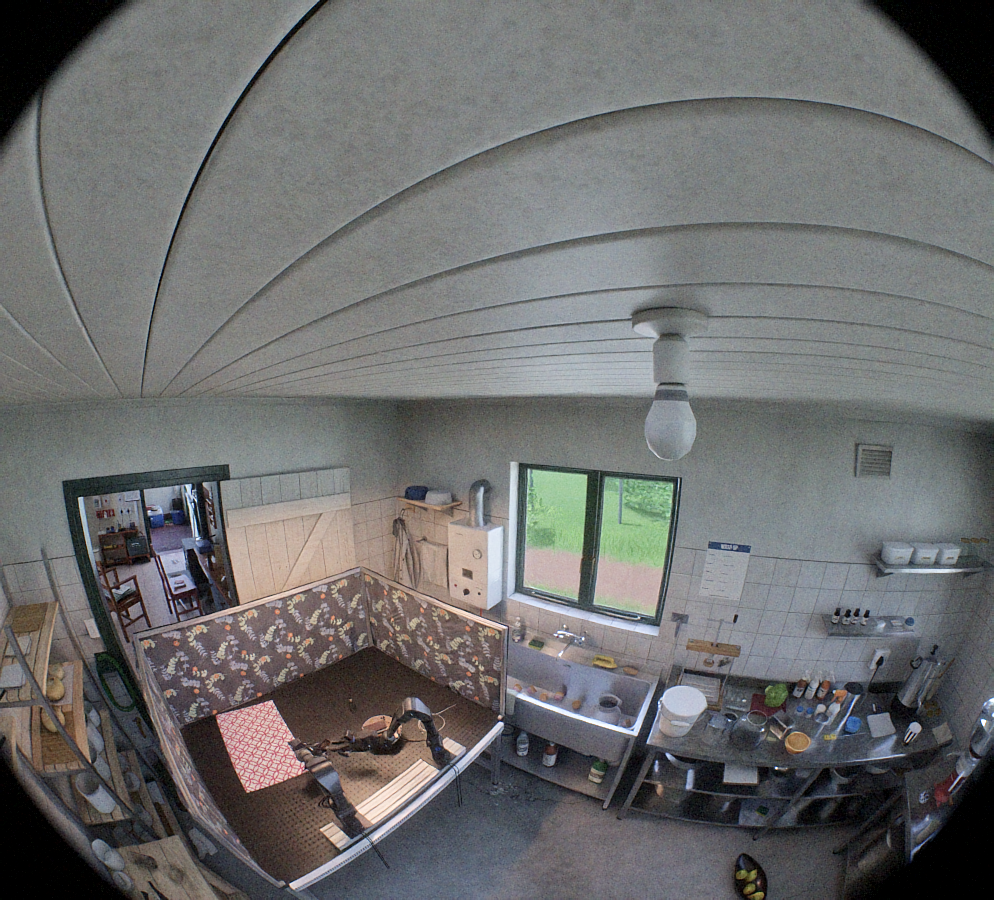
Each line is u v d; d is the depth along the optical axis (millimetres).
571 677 1993
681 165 114
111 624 1007
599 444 1936
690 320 319
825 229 121
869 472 1099
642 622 1927
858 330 250
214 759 895
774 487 1421
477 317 412
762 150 85
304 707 1497
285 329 413
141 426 1243
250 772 917
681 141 97
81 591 850
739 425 1511
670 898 584
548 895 782
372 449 2645
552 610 2161
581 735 1505
